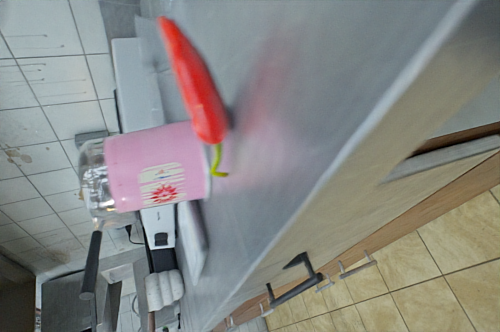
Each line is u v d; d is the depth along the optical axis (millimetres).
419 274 1097
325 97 87
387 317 1296
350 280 1508
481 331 915
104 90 820
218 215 251
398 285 1204
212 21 178
